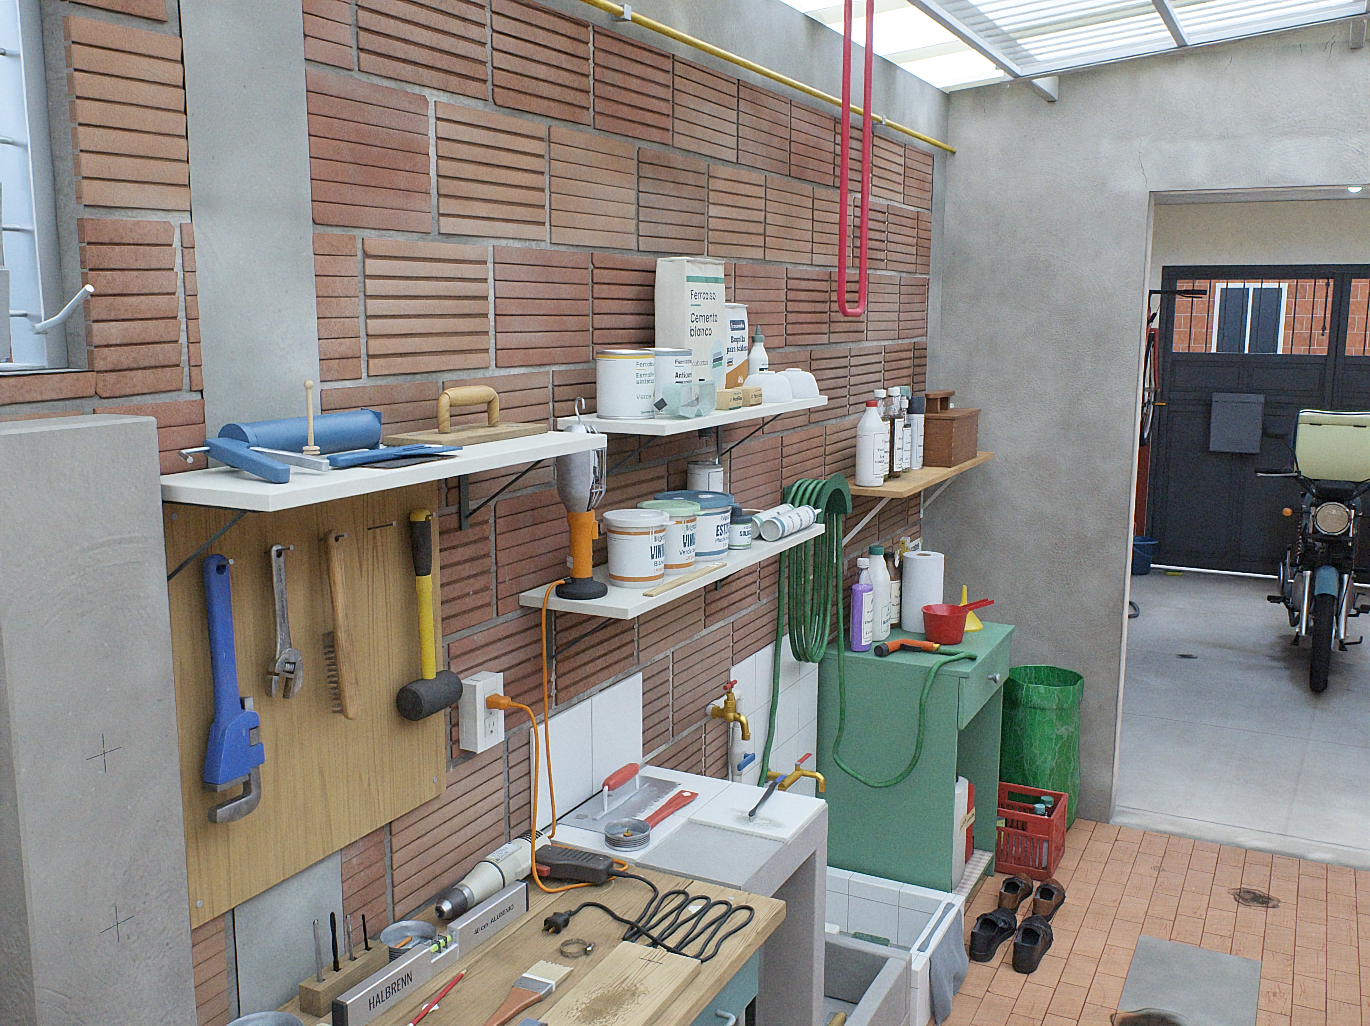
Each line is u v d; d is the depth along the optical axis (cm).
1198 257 828.2
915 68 389.9
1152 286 843.8
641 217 246.8
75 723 131.4
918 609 376.5
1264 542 843.1
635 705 258.4
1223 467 847.9
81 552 130.4
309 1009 170.0
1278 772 492.4
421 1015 168.9
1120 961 349.5
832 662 355.5
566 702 236.7
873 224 370.5
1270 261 809.2
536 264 215.6
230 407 157.6
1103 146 410.7
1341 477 693.3
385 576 184.3
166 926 144.3
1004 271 431.2
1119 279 414.5
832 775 360.7
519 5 205.4
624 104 238.2
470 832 211.3
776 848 225.0
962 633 365.1
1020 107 421.0
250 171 157.7
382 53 177.3
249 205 158.0
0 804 127.9
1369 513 811.9
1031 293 428.2
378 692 184.9
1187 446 856.4
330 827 177.9
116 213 141.2
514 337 211.4
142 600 137.8
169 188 146.9
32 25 134.6
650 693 266.3
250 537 160.2
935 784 346.7
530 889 206.7
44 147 137.0
